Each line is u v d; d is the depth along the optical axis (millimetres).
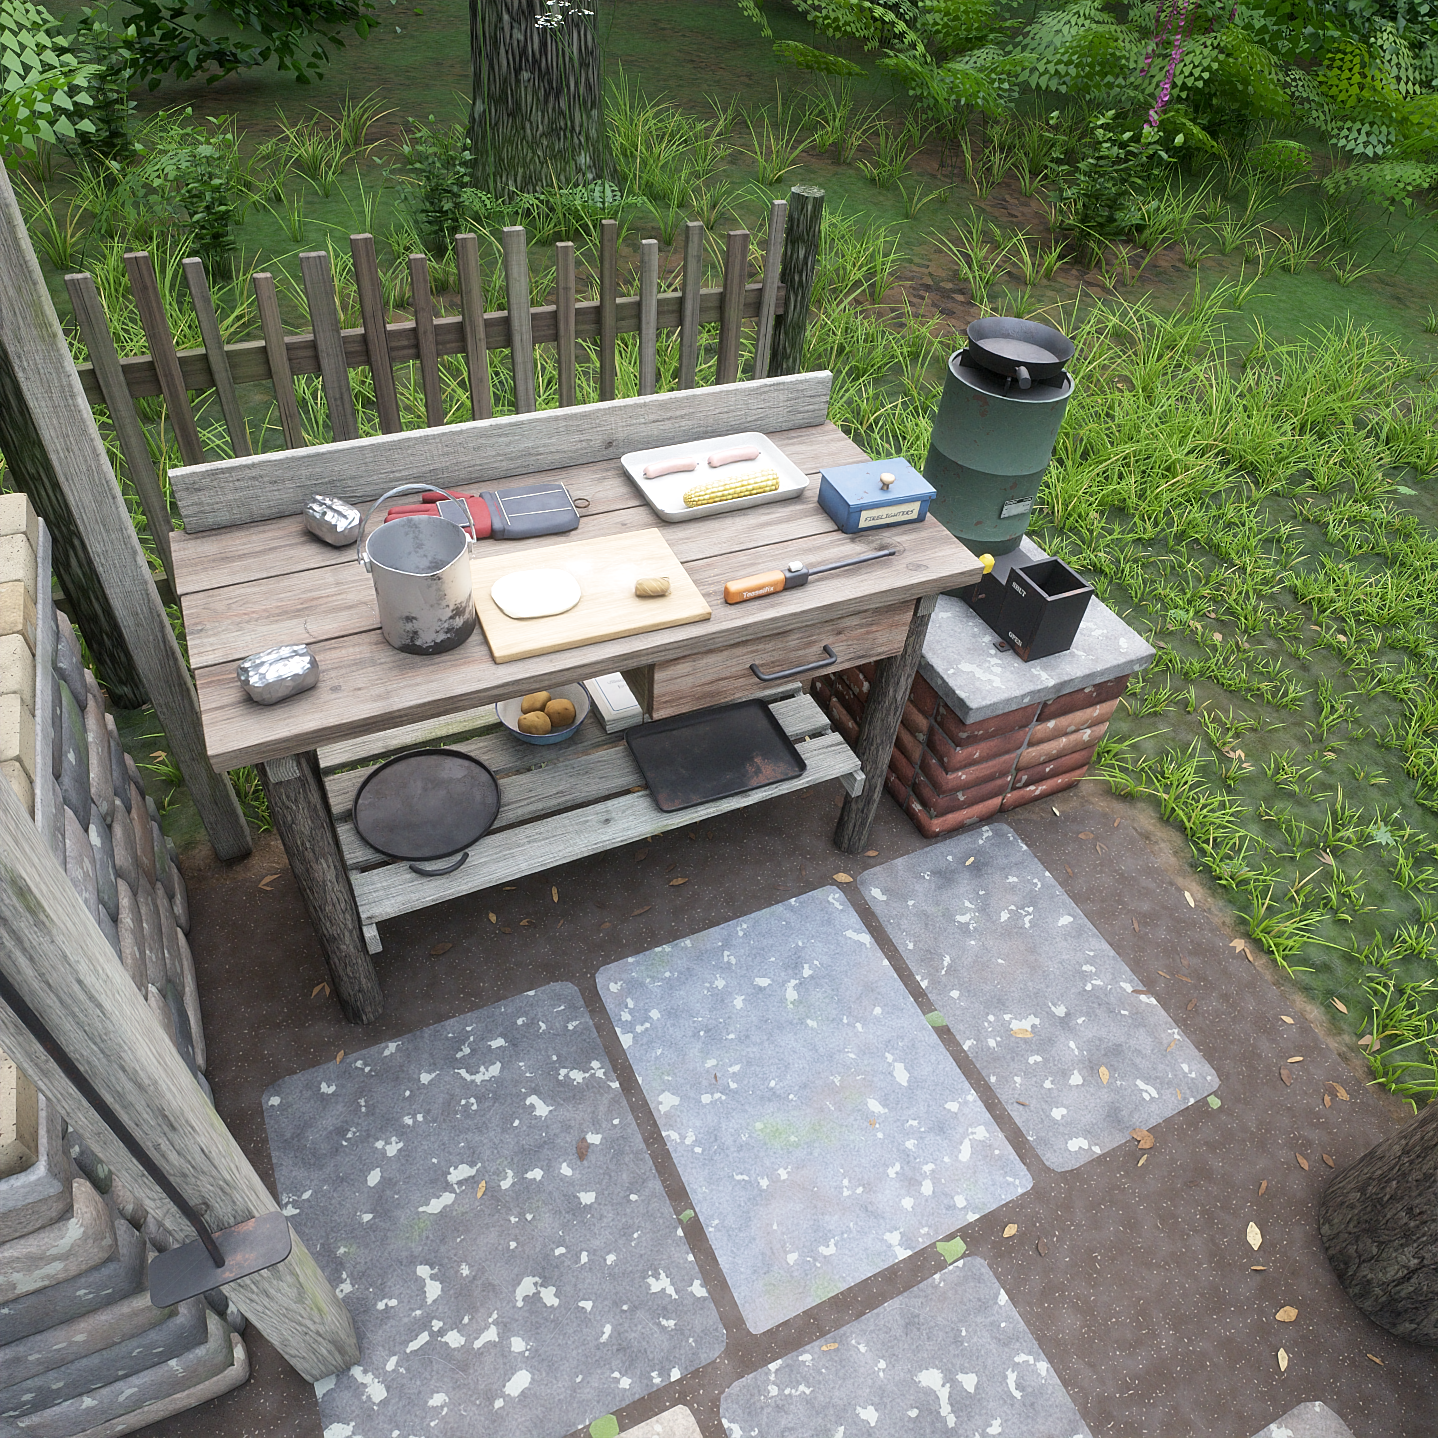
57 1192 876
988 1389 1514
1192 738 2637
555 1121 1767
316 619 1480
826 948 2075
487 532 1648
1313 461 3730
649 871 2182
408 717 1379
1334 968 2139
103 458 1483
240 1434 1391
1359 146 5587
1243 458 3751
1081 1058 1937
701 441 1893
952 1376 1524
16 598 1311
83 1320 1102
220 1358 1326
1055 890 2231
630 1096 1814
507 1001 1929
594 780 1964
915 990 2021
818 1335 1554
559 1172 1704
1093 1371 1542
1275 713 2739
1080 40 4915
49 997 701
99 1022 741
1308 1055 1978
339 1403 1431
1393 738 2662
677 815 1917
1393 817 2452
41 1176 851
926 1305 1596
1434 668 2936
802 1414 1472
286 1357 1337
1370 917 2248
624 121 5627
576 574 1580
